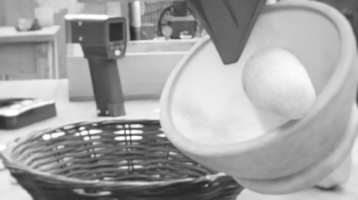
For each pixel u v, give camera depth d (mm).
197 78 543
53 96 1340
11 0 4783
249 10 514
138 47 1516
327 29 498
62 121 1100
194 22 4483
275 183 490
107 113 1122
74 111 1182
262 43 546
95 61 1124
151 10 4895
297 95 386
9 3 4785
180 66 534
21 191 736
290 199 691
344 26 467
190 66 539
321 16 494
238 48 535
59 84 1494
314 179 483
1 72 2746
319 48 516
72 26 1143
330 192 709
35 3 4803
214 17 527
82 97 1278
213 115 536
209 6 523
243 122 531
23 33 2731
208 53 545
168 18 4520
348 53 446
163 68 1277
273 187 491
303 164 466
